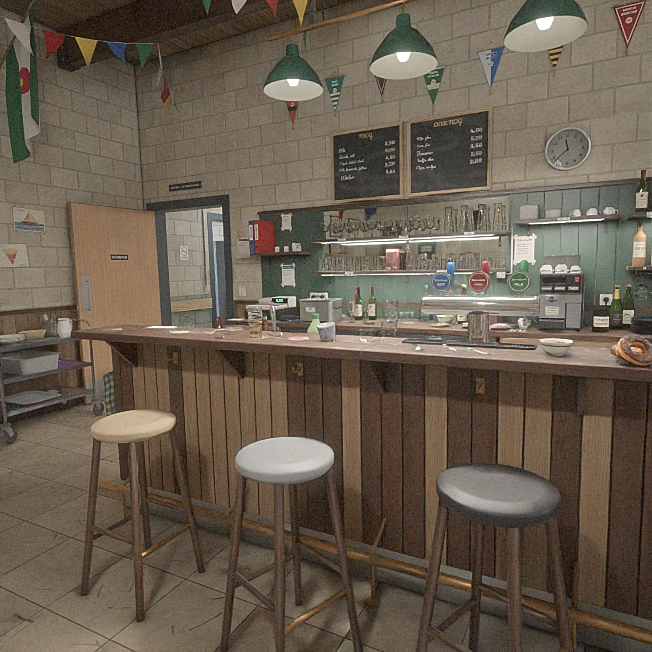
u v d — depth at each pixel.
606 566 1.755
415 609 1.997
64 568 2.327
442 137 4.194
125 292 5.521
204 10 4.042
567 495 1.771
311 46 4.673
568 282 3.435
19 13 4.564
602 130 3.663
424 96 4.236
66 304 5.087
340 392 2.158
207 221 6.914
